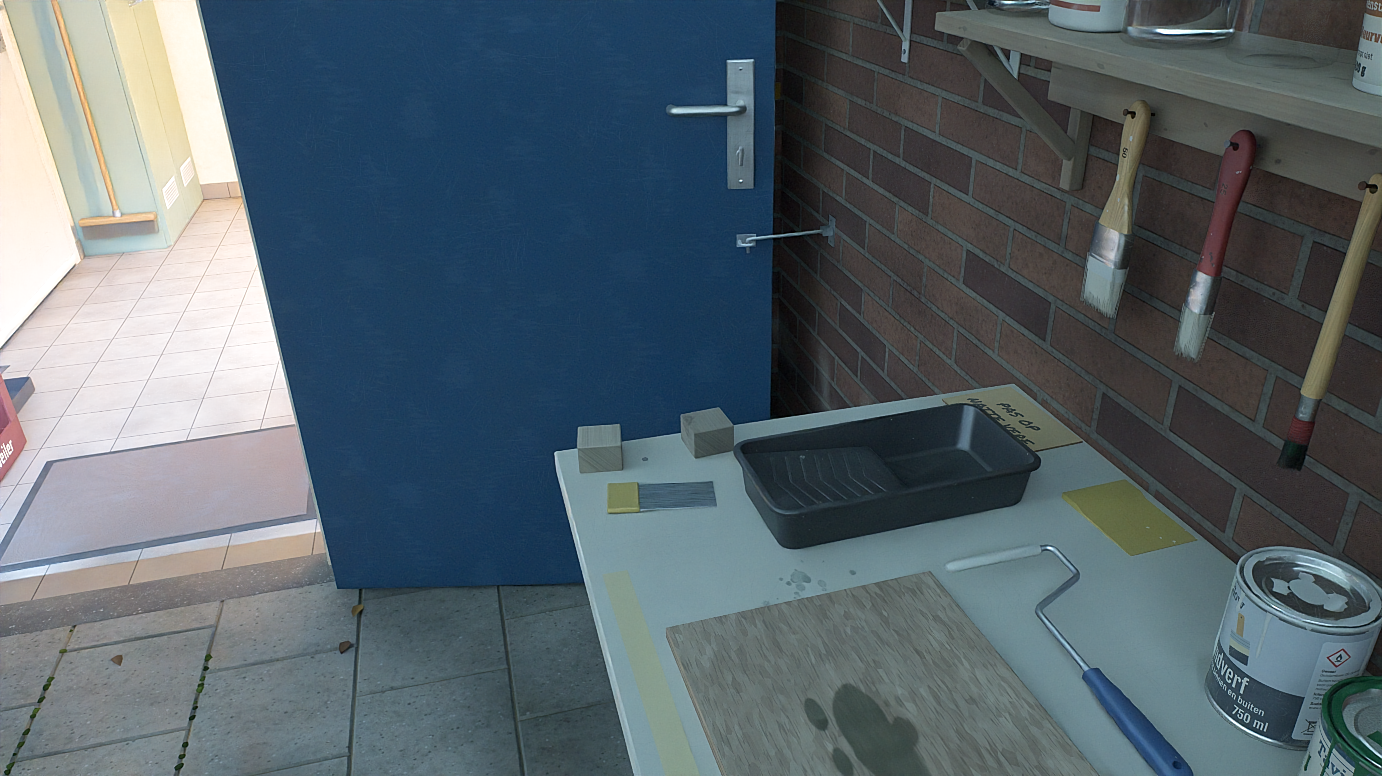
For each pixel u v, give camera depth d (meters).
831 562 0.971
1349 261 0.734
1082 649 0.854
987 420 1.109
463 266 1.866
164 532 2.431
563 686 1.941
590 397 1.995
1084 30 0.877
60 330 3.605
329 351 1.944
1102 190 1.078
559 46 1.687
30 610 2.180
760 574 0.957
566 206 1.815
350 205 1.811
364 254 1.854
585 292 1.892
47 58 3.987
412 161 1.775
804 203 1.993
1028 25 0.929
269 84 1.712
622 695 0.818
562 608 2.156
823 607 0.893
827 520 0.978
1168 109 0.930
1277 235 0.857
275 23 1.667
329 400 1.993
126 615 2.163
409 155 1.770
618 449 1.117
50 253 3.990
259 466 2.701
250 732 1.855
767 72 1.710
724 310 1.911
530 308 1.906
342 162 1.775
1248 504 0.932
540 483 2.087
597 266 1.868
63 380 3.230
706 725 0.771
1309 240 0.825
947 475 1.101
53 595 2.233
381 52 1.690
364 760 1.788
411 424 2.020
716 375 1.974
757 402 2.003
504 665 1.999
